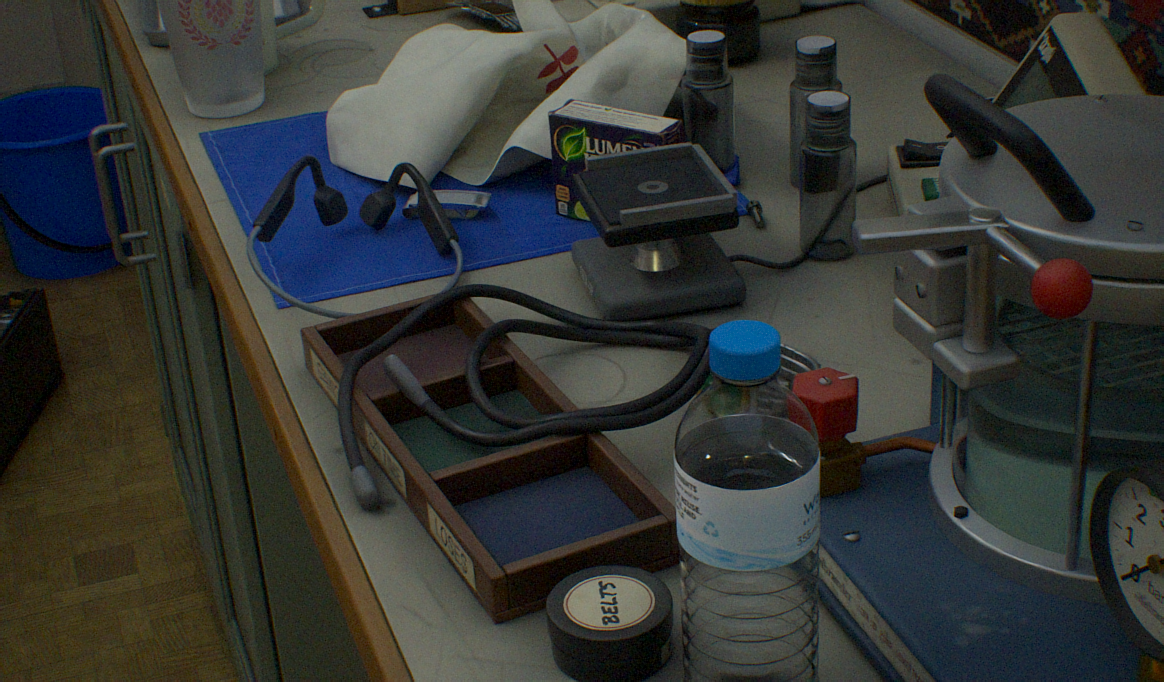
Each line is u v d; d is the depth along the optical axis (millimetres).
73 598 2381
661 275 1089
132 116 1763
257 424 1567
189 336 1795
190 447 1995
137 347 2983
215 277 1178
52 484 2628
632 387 1012
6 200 3164
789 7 1533
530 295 1118
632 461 946
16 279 3234
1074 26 1125
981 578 791
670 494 917
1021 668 737
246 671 1963
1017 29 1342
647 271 1095
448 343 1054
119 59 1737
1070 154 762
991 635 757
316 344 1022
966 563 801
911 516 835
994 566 793
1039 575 778
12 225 3191
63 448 2715
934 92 735
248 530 1617
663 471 936
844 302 1086
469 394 991
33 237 3131
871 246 700
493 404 955
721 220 1057
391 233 1205
